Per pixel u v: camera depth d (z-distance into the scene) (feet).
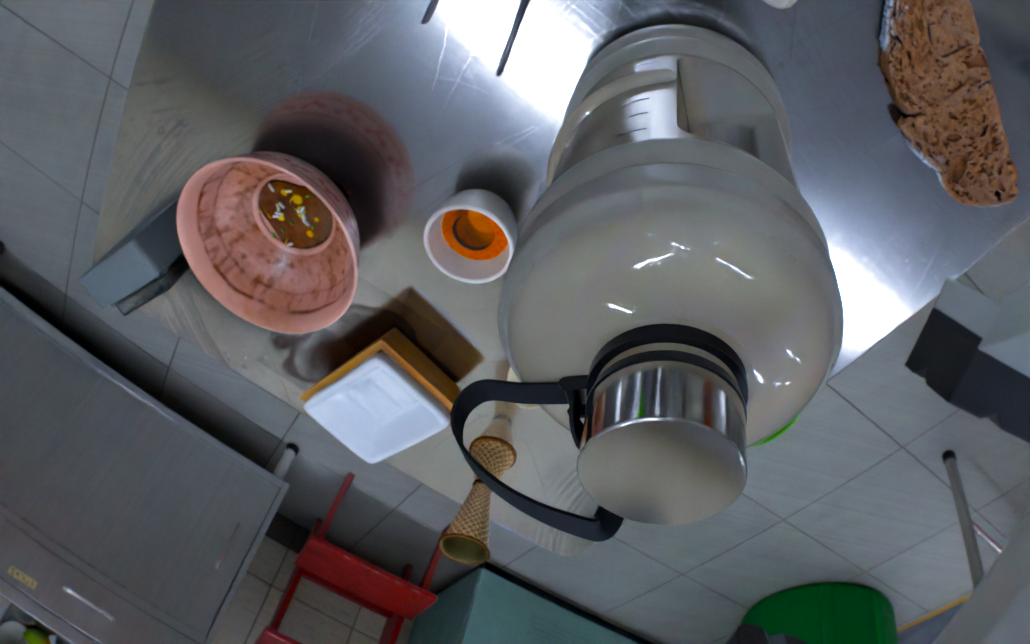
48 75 4.398
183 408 6.600
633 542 6.479
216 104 1.585
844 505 5.652
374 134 1.569
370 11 1.381
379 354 1.819
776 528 5.992
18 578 4.152
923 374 0.294
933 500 5.426
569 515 0.758
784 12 1.223
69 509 4.783
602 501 0.754
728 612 7.030
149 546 5.048
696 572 6.630
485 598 6.640
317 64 1.479
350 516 7.148
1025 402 0.260
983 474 5.130
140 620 4.593
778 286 0.730
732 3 1.237
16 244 5.643
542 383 0.848
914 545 5.846
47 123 4.686
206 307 2.037
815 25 1.224
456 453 2.223
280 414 6.292
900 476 5.316
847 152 1.373
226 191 1.654
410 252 1.762
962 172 1.296
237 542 5.553
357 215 1.720
